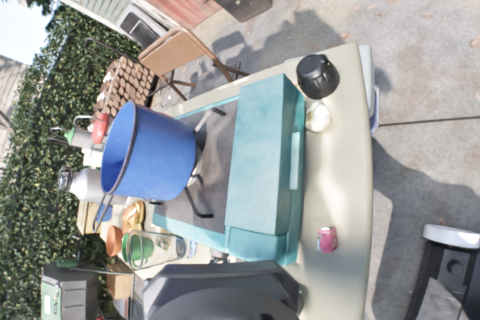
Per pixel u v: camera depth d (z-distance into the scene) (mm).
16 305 1401
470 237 434
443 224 612
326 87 302
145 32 2376
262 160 264
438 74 728
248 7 1568
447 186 637
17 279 1534
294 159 267
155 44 747
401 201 743
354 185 263
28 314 1484
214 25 2150
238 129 306
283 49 1378
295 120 295
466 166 602
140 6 2092
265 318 64
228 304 67
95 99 2432
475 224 535
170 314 64
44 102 1966
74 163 2215
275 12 1539
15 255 1575
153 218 433
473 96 617
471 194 569
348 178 271
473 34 629
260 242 251
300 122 309
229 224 273
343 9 1129
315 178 303
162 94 2533
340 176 279
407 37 845
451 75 688
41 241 1840
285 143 263
